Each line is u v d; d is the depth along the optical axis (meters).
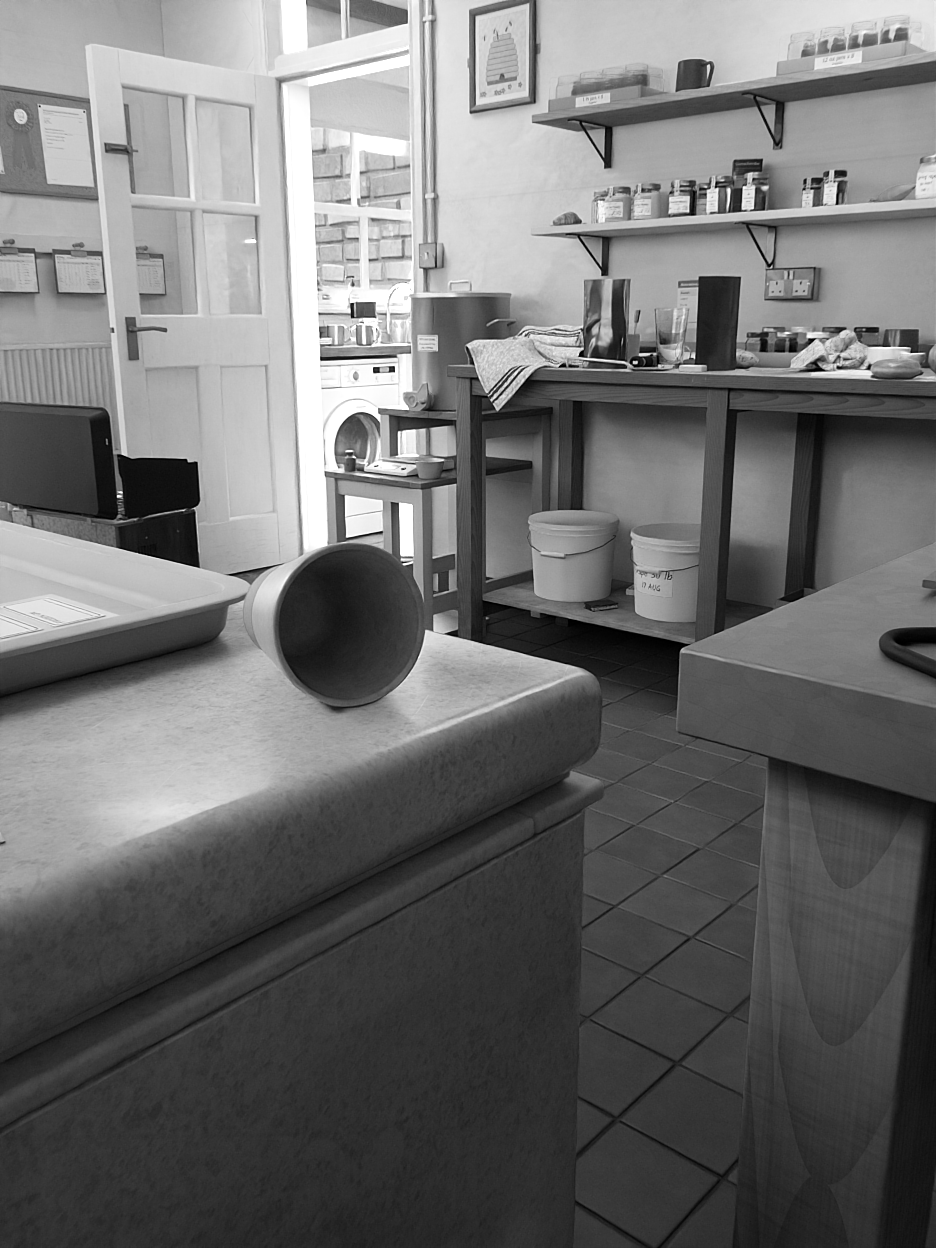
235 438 4.501
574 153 3.496
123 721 0.517
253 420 4.548
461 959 0.537
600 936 1.902
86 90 4.535
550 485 3.829
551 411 3.745
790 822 0.465
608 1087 1.528
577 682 0.581
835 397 2.503
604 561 3.331
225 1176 0.443
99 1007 0.402
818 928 0.467
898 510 3.036
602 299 2.900
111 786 0.445
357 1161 0.504
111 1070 0.394
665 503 3.533
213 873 0.411
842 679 0.414
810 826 0.459
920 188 2.643
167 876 0.397
